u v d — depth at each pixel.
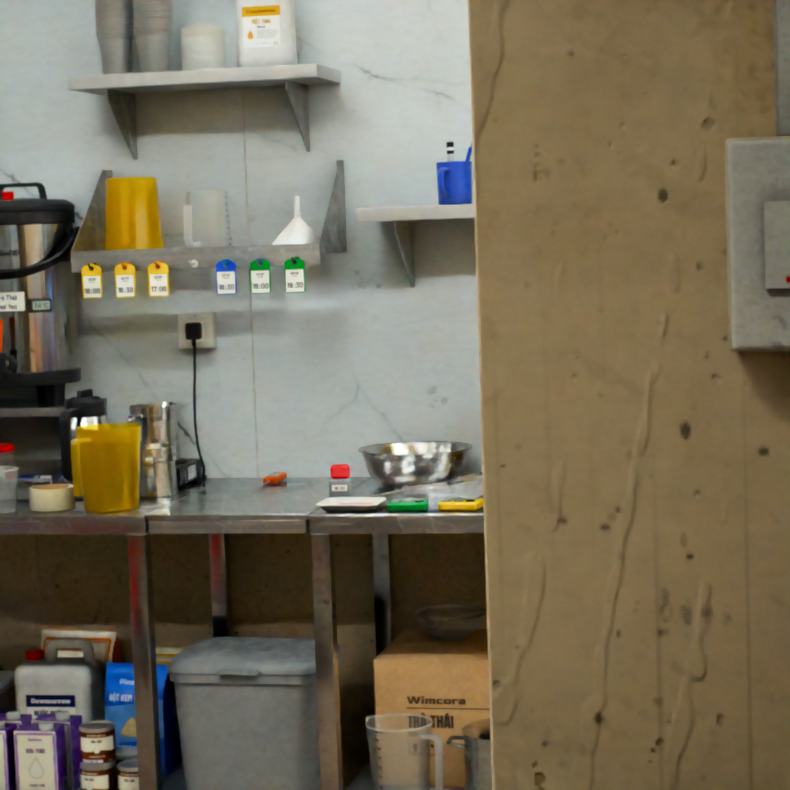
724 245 1.194
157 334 4.774
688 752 1.225
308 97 4.648
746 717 1.216
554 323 1.219
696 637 1.217
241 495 4.425
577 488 1.225
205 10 4.681
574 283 1.214
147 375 4.788
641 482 1.216
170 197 4.738
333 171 4.652
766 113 1.182
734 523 1.207
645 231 1.203
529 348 1.223
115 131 4.751
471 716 4.304
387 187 4.629
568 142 1.207
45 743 4.312
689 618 1.217
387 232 4.638
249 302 4.720
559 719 1.239
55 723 4.398
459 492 4.219
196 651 4.282
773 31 1.177
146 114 4.732
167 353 4.773
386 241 4.640
